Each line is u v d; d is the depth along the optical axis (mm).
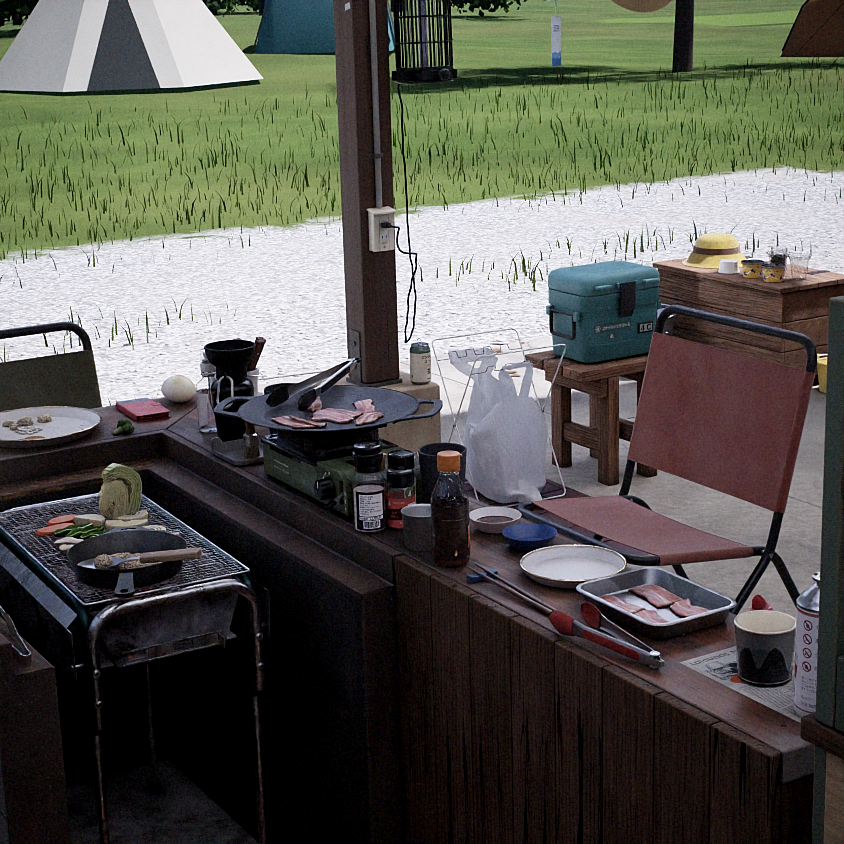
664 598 2591
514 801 2634
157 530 3143
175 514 3486
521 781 2606
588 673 2404
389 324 5223
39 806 2598
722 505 5374
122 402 3846
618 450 5591
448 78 4998
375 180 5085
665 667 2362
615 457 5590
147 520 3201
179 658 3597
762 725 2176
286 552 3053
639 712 2314
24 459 3498
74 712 3606
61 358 4106
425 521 2839
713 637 2461
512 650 2568
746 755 2133
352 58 4984
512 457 5396
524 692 2558
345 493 3023
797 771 2123
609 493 5528
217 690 3442
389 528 2979
